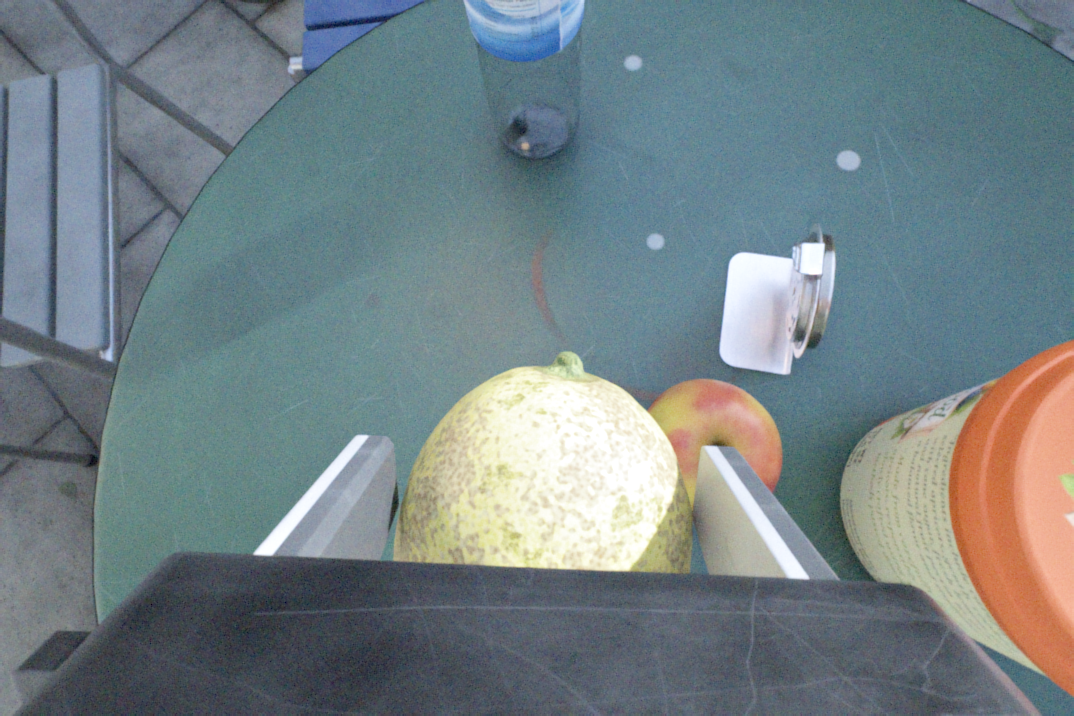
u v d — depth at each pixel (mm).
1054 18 1093
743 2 330
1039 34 1088
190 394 305
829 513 261
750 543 97
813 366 278
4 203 694
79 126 701
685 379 282
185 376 308
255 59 1251
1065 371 161
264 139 339
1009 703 52
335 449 290
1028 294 276
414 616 60
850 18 321
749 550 97
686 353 285
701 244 298
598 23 336
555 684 53
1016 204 287
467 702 51
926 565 195
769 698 52
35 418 1096
